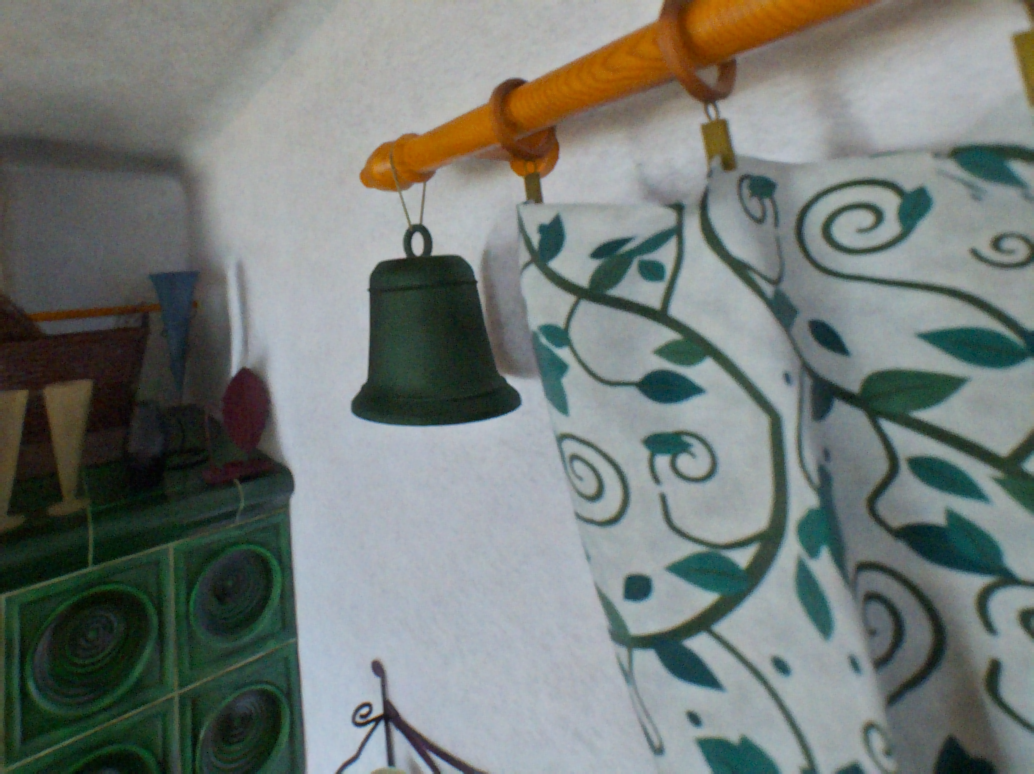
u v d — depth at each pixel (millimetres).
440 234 538
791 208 229
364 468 677
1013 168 158
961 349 197
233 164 1183
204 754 788
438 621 545
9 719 672
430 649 557
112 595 765
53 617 710
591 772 387
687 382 227
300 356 856
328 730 774
